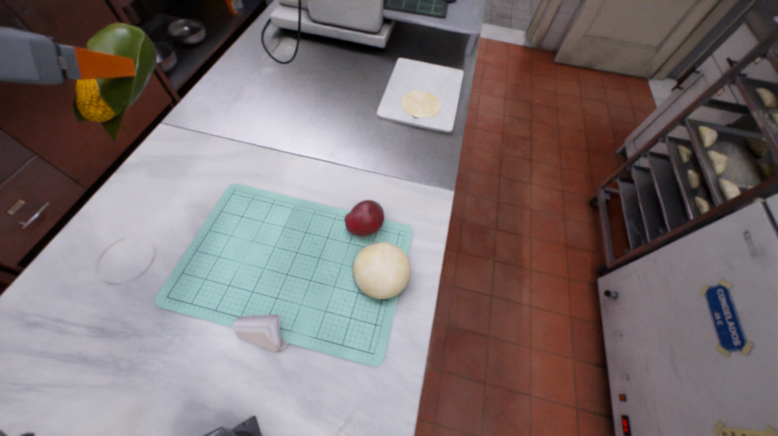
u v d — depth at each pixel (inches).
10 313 21.24
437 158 31.04
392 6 39.22
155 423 18.62
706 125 49.68
